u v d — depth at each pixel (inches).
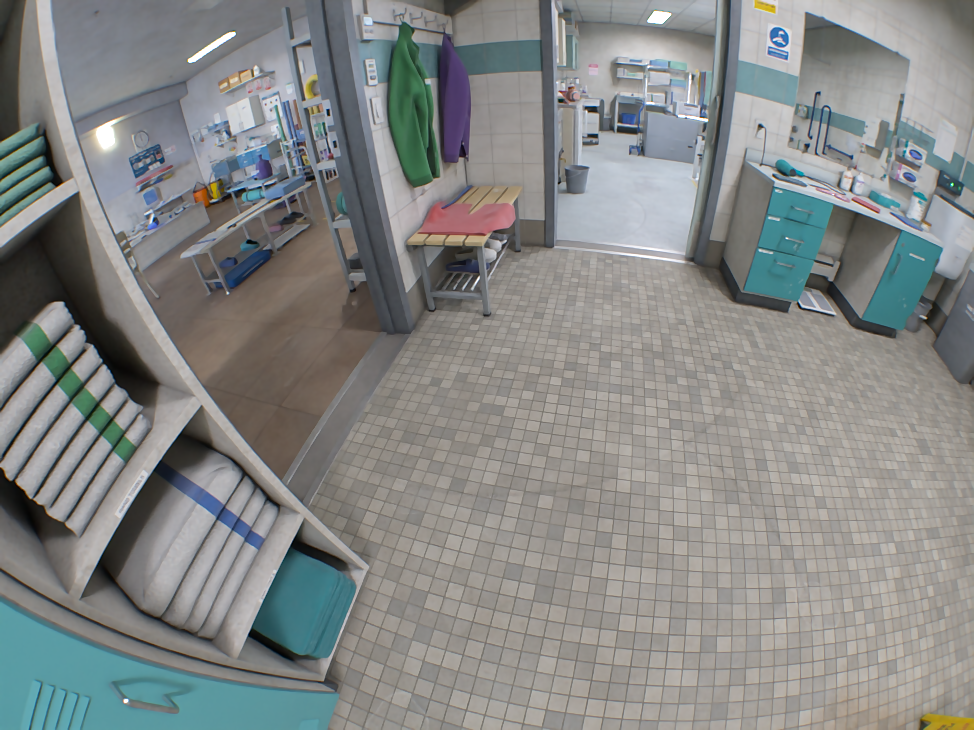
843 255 73.43
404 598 38.36
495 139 82.67
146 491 18.65
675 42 220.09
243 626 18.98
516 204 89.65
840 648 25.91
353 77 40.41
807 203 55.14
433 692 30.29
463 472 51.15
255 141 193.50
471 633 35.32
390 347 72.28
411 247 68.28
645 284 84.77
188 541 16.90
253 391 65.39
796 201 55.88
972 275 44.73
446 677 31.59
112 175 151.16
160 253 152.78
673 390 59.81
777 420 53.07
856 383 57.04
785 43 45.49
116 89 99.10
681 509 44.42
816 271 78.70
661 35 219.26
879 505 38.13
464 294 75.45
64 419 9.04
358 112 44.43
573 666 31.93
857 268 67.38
